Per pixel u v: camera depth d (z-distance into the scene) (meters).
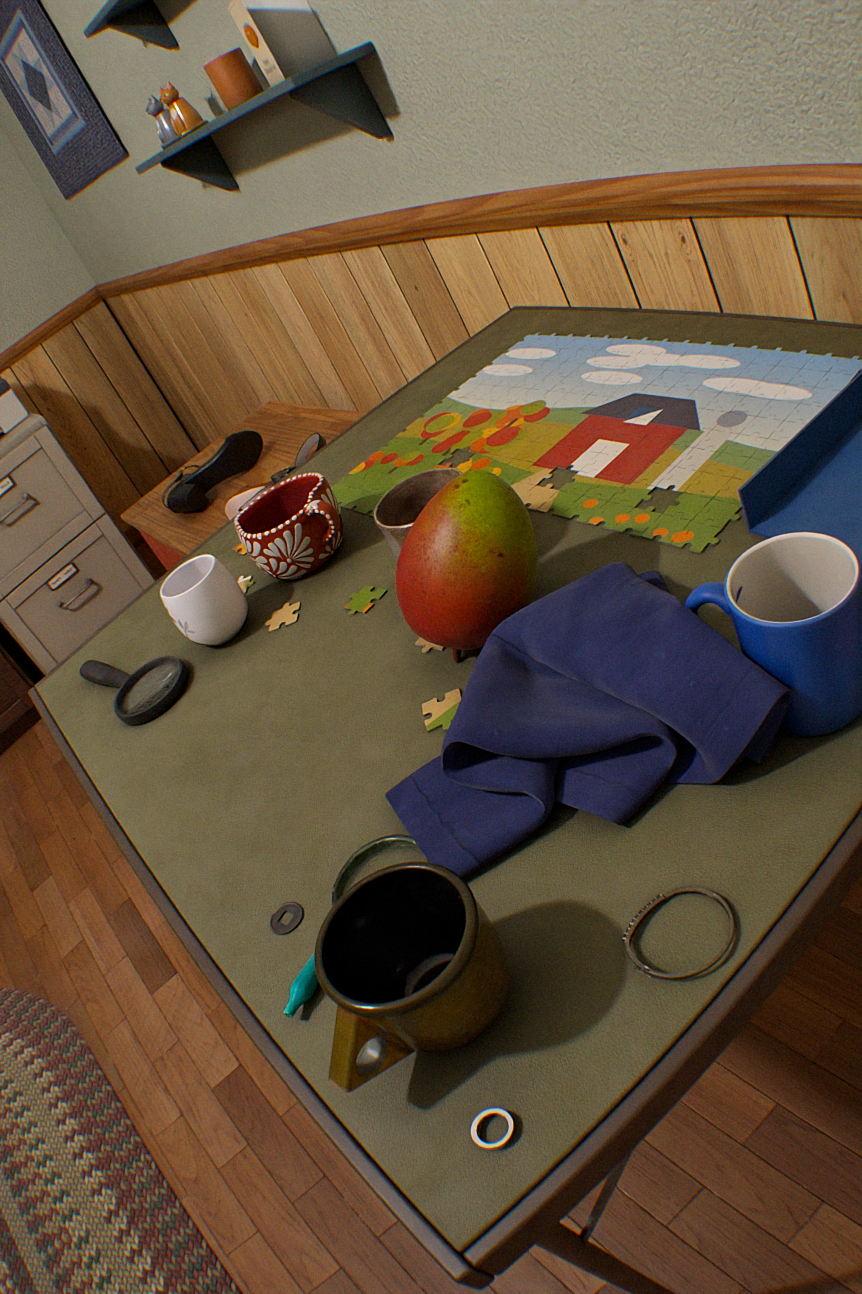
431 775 0.595
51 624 2.517
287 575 0.889
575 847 0.515
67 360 2.889
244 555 1.002
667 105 0.837
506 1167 0.379
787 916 0.419
